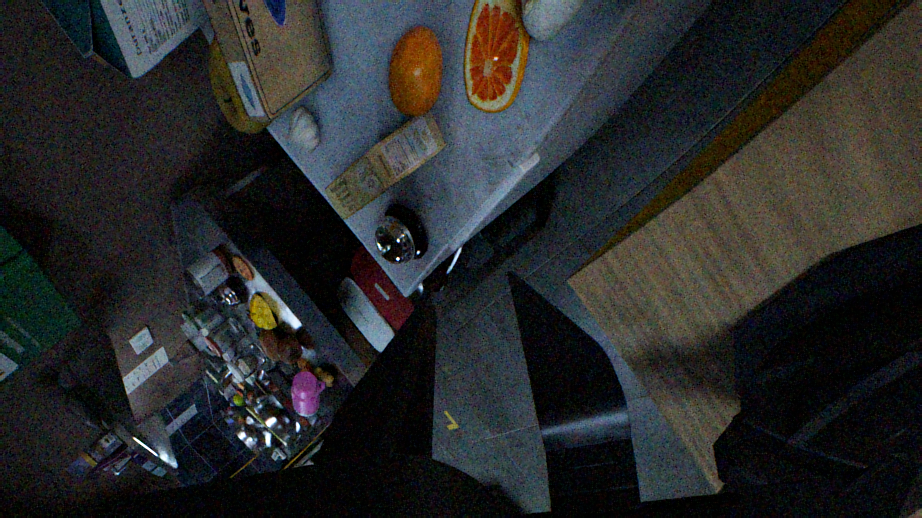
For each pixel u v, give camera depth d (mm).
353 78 616
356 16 568
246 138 1261
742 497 100
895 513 527
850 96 418
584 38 432
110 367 1611
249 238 1274
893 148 422
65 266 1150
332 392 1530
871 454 421
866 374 427
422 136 565
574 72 445
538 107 478
